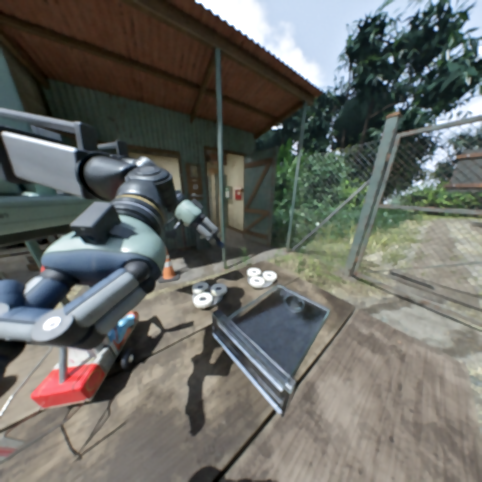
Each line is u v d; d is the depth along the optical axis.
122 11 1.045
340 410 0.186
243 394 0.203
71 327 0.074
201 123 2.526
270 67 1.602
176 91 1.895
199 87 1.812
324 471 0.140
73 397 0.162
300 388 0.210
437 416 0.176
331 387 0.211
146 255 0.115
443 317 1.319
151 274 0.123
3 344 0.071
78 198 0.444
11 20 0.988
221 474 0.144
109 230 0.108
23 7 0.946
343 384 0.214
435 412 0.180
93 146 0.208
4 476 0.126
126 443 0.154
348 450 0.153
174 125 2.319
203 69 1.592
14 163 0.204
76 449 0.146
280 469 0.141
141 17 1.095
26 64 1.241
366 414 0.181
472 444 0.152
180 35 1.238
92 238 0.097
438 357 0.249
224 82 1.783
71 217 0.424
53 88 1.555
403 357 0.251
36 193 0.433
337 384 0.214
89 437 0.156
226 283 0.479
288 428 0.170
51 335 0.068
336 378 0.222
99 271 0.103
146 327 0.306
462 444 0.152
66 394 0.158
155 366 0.234
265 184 2.908
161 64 1.503
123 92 1.837
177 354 0.255
